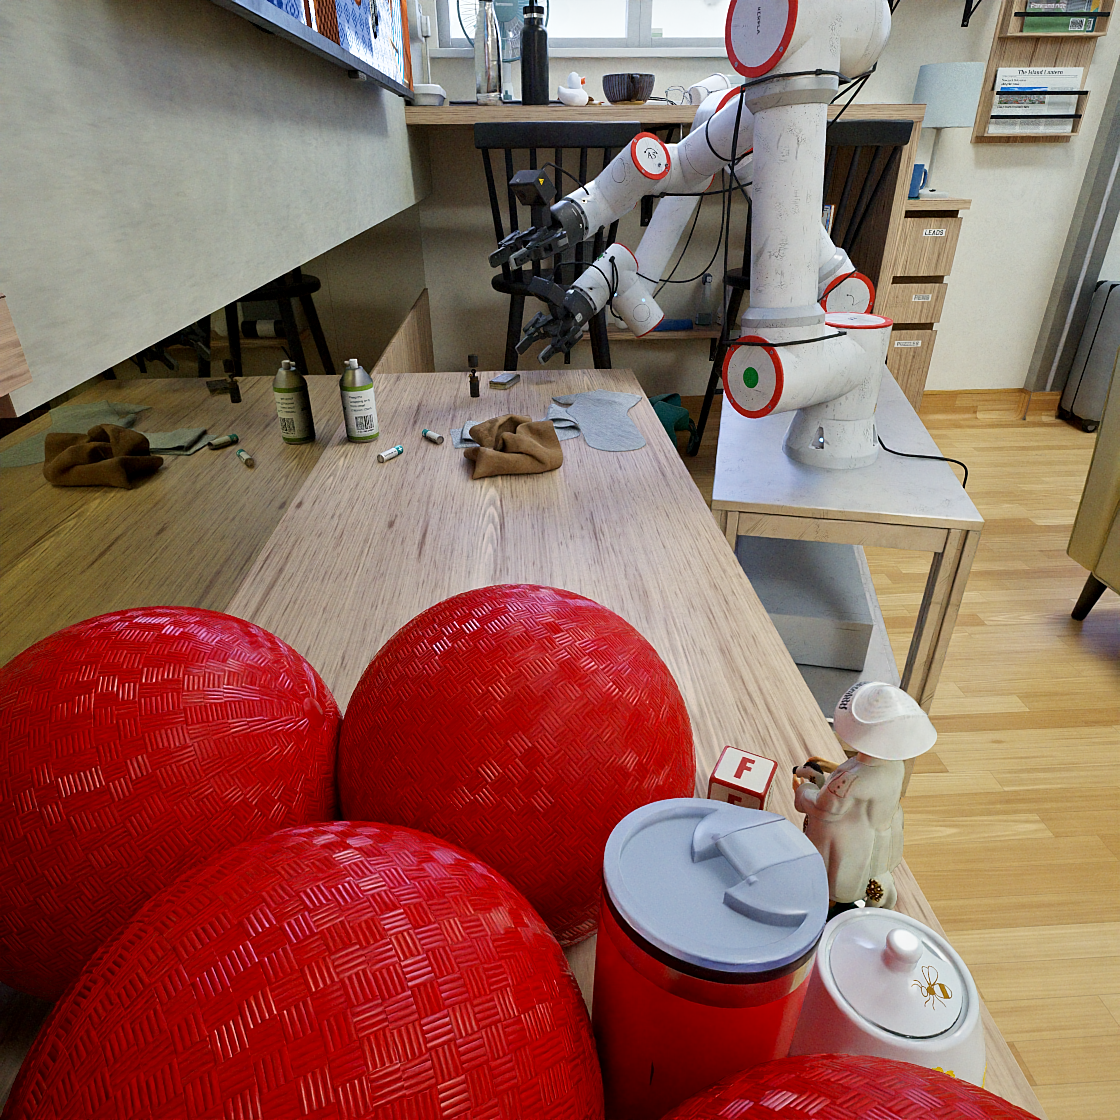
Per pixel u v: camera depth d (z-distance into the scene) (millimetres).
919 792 1289
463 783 362
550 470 1160
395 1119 213
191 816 350
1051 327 2871
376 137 1528
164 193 587
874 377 1132
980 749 1380
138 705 358
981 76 2344
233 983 229
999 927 1065
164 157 589
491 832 359
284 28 695
